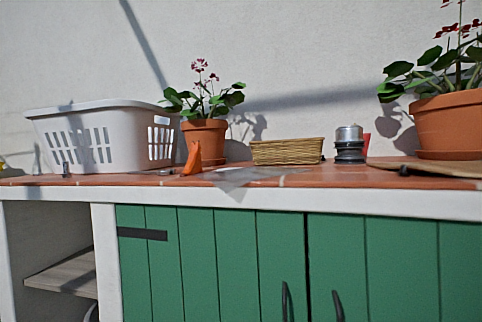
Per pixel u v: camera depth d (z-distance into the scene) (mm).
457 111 512
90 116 644
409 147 752
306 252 832
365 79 776
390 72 616
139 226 512
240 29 908
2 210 678
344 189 337
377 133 779
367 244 354
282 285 400
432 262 329
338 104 811
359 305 367
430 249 328
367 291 366
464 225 313
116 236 539
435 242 325
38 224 761
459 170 352
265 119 907
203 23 960
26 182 590
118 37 1119
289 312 408
